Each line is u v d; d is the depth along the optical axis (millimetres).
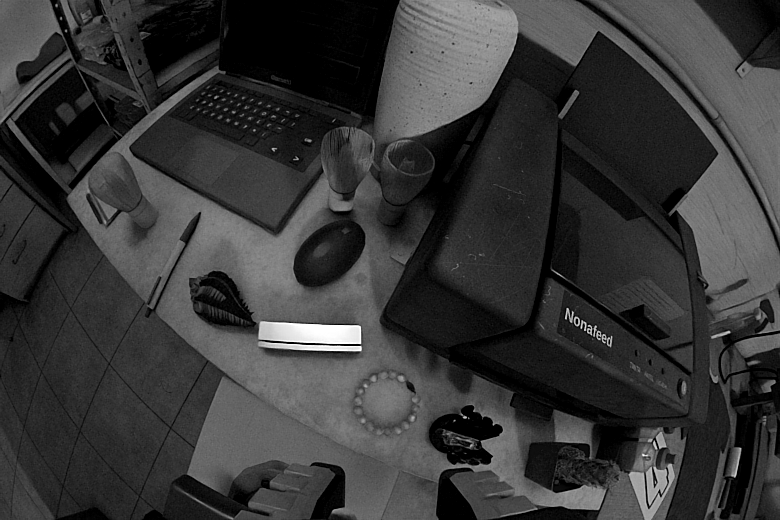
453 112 247
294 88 383
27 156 532
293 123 358
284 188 313
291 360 252
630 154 268
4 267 374
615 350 143
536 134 219
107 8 151
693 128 203
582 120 273
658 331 149
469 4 155
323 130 366
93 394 577
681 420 149
